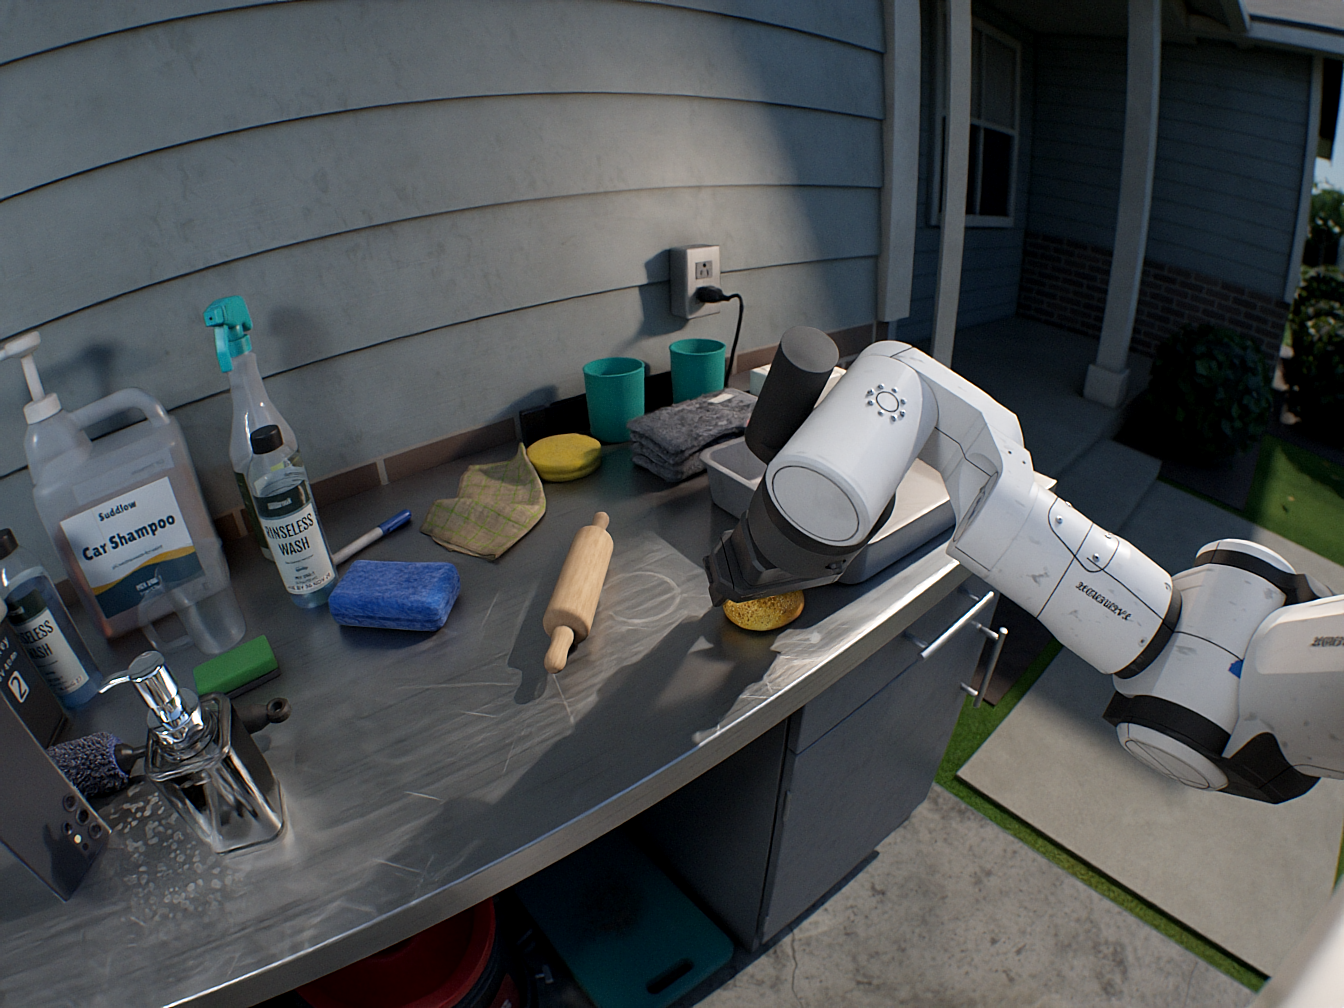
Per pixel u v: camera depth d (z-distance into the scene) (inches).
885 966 37.86
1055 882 41.76
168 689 11.50
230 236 22.65
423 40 24.42
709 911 42.79
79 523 17.87
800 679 20.31
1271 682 8.39
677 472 31.57
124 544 19.60
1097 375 117.70
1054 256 169.69
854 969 37.95
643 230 37.29
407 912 12.90
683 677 20.51
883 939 39.91
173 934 10.53
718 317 43.71
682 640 22.08
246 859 13.12
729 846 35.21
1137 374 139.89
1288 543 81.48
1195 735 9.55
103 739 13.74
